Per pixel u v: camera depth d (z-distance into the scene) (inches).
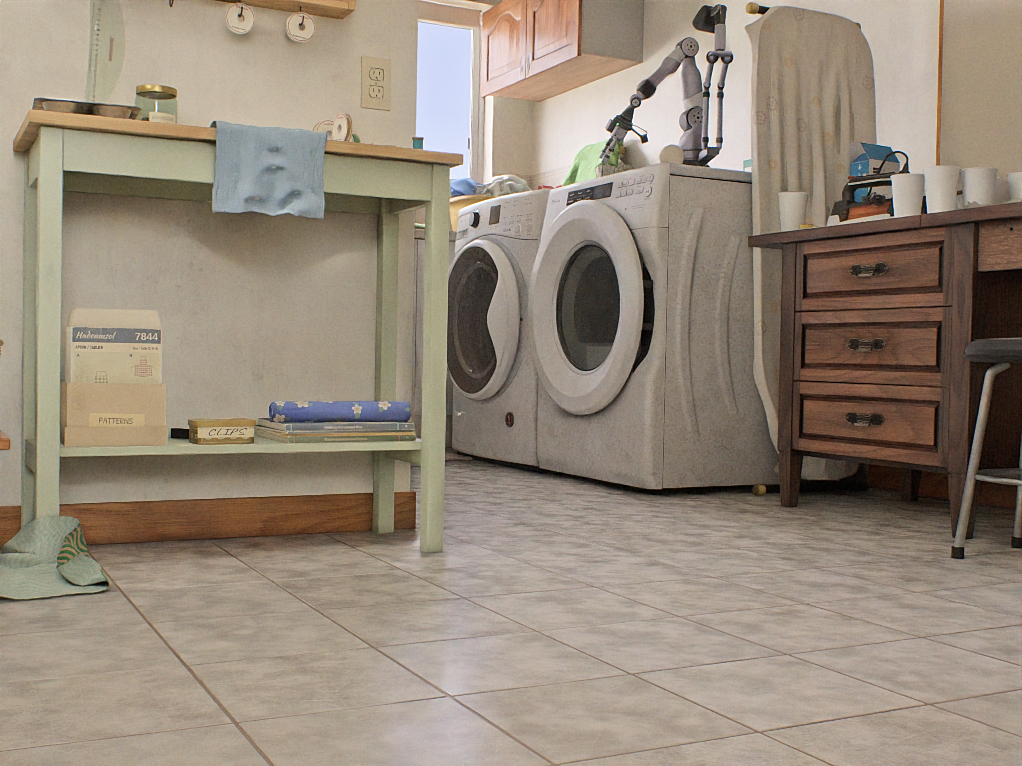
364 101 103.08
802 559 93.79
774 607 75.29
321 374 102.31
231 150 84.10
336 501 102.79
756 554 95.73
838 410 119.74
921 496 139.76
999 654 64.04
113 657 59.90
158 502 95.92
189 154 84.10
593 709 52.75
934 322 108.80
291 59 100.22
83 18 92.57
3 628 65.54
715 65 178.23
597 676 58.24
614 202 140.82
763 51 137.00
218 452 87.06
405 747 47.12
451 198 222.88
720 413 138.07
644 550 96.68
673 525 111.50
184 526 96.93
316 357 102.06
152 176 83.00
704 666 60.48
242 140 84.55
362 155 89.32
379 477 102.61
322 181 87.15
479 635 66.30
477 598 76.37
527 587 80.29
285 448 89.35
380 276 102.52
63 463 92.96
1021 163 127.33
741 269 138.79
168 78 95.67
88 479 93.86
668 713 52.36
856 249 117.68
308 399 101.85
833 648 64.96
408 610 72.40
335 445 91.13
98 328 84.14
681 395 135.43
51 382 80.18
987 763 46.46
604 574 85.62
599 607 74.34
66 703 51.95
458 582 81.57
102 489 94.36
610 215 137.70
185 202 96.60
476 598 76.36
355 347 103.63
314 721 50.20
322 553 92.19
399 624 68.60
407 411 95.21
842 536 106.59
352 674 57.69
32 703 51.83
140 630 65.77
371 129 103.66
